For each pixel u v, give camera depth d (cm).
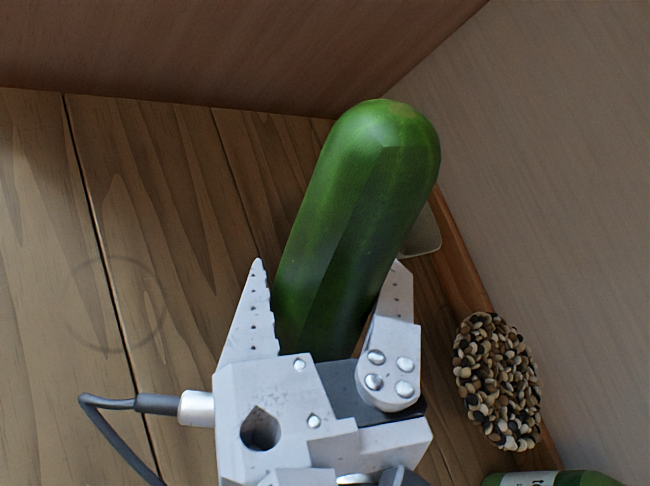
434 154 13.3
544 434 46.2
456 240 51.0
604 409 43.1
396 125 12.8
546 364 46.9
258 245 38.8
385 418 13.8
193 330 32.0
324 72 48.5
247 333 16.0
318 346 18.5
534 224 46.2
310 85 49.9
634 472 41.6
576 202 43.0
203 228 36.0
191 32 36.1
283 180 43.9
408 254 47.8
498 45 46.7
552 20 42.6
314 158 48.2
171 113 38.7
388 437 13.4
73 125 32.6
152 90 41.1
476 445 45.7
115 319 29.0
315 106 54.8
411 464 13.4
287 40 41.3
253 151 43.0
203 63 40.2
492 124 48.2
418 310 48.7
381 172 12.9
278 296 18.7
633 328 40.5
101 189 32.0
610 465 43.2
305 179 46.0
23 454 23.2
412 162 12.9
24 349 25.2
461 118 50.8
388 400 13.5
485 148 49.1
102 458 25.4
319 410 13.3
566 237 44.0
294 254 17.2
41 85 35.5
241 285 36.0
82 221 30.2
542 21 43.2
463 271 50.7
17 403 24.0
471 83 49.4
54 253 28.3
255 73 44.3
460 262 50.9
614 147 40.1
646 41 37.3
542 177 45.0
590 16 40.2
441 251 52.5
